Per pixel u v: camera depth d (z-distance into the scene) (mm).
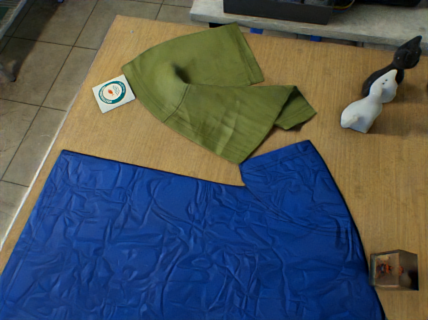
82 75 1492
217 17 568
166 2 1670
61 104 1427
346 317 354
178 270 388
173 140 473
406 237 391
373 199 414
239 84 507
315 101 485
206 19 579
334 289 368
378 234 395
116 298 379
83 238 414
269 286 373
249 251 392
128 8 1670
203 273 385
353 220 402
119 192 438
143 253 400
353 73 503
